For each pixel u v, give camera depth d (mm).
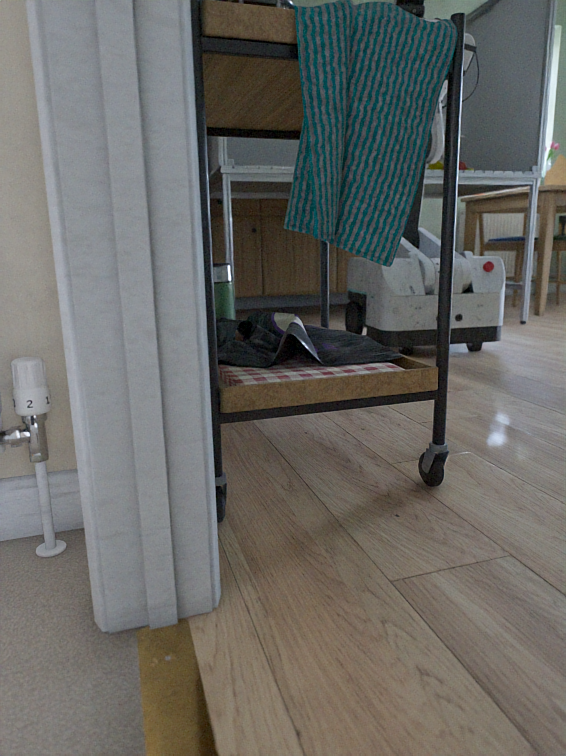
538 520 870
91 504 598
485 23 3132
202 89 722
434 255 2349
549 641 605
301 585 714
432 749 478
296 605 674
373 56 768
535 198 2827
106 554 609
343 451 1179
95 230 537
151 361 568
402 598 684
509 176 2750
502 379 1778
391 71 778
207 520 645
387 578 728
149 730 501
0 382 806
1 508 829
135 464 587
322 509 920
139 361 565
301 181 791
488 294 2151
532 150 2851
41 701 537
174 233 560
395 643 606
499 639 610
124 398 580
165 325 577
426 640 610
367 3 802
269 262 3561
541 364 1987
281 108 1090
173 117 537
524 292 2933
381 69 773
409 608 664
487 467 1080
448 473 1055
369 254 820
